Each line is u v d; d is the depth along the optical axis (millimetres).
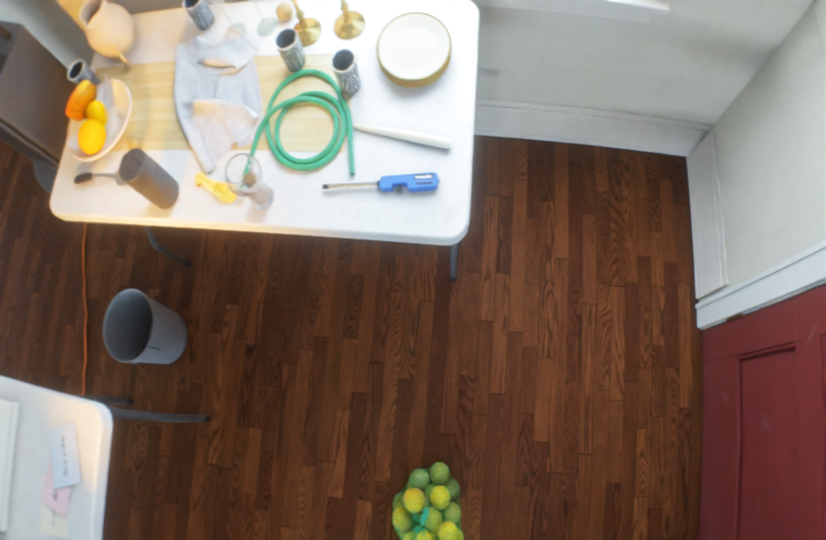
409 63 1109
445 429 1656
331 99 1122
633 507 1541
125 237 1925
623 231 1766
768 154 1250
